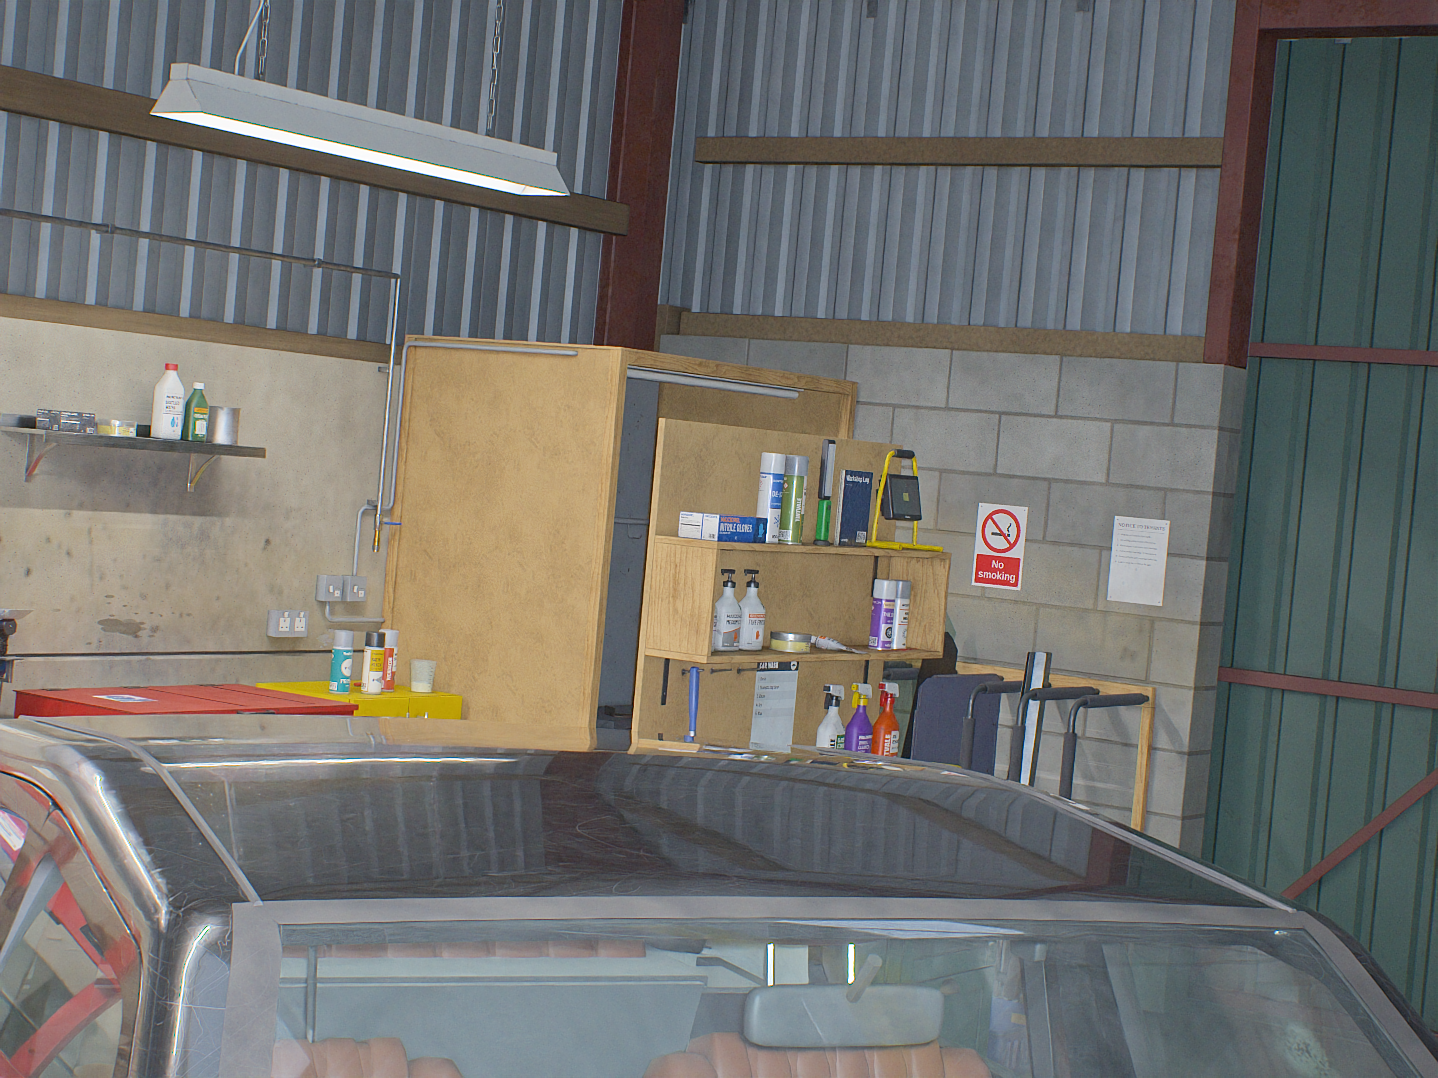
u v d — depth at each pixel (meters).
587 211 9.973
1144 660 8.990
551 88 9.879
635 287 10.165
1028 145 9.448
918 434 9.535
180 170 8.345
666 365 8.663
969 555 9.397
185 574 8.244
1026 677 8.709
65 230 7.981
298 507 8.638
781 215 10.150
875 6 9.930
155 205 8.271
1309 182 9.033
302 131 6.826
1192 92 9.168
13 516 7.657
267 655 8.588
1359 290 8.921
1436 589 8.734
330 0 8.867
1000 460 9.337
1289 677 8.970
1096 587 9.108
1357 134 8.938
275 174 8.725
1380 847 8.826
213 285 8.508
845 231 9.979
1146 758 8.922
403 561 8.975
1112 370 9.092
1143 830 8.953
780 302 10.158
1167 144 9.133
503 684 8.704
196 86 6.562
